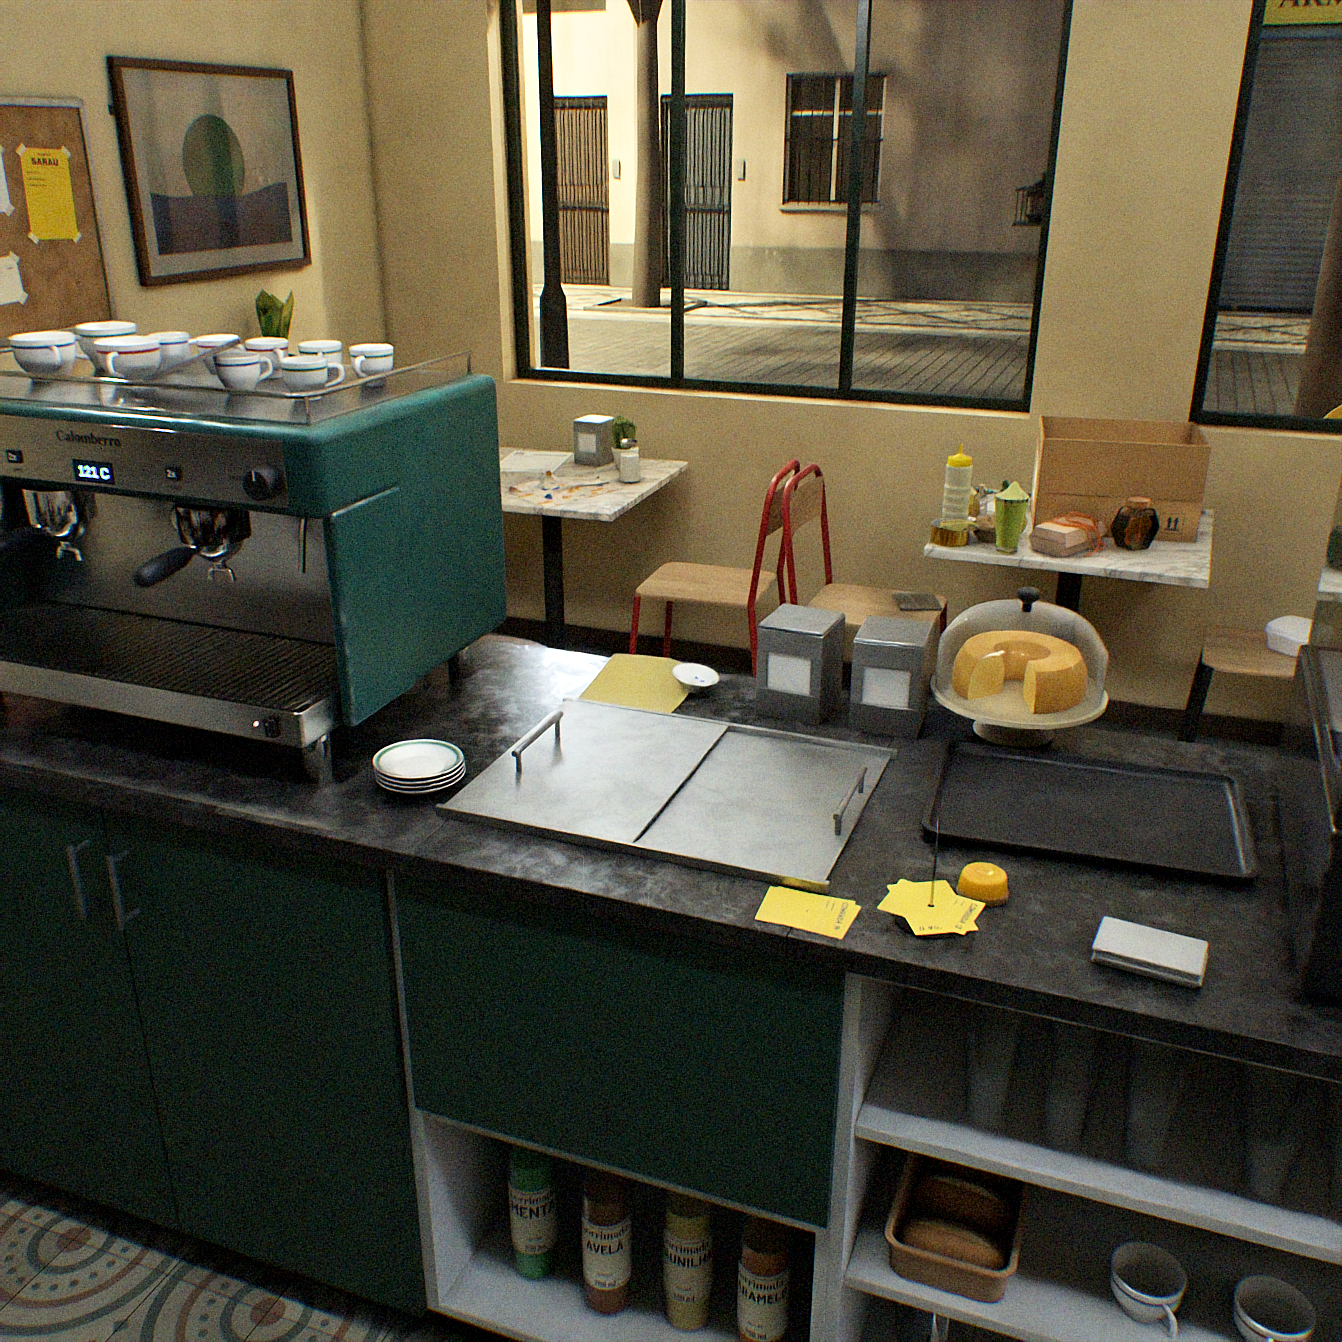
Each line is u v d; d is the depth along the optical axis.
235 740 1.873
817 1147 1.524
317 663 1.804
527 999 1.612
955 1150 1.496
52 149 3.175
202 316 3.758
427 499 1.821
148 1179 2.053
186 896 1.780
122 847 1.793
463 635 1.973
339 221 4.294
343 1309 2.056
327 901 1.681
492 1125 1.716
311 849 1.630
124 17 3.342
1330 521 3.709
